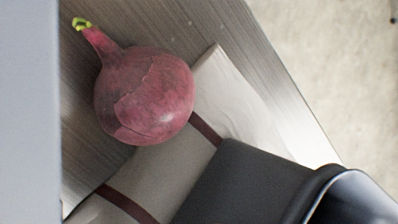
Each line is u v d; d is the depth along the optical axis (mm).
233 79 427
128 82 303
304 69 1793
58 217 93
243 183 389
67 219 369
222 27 404
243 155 402
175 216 422
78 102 347
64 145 351
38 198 86
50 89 86
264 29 1611
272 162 376
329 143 546
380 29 1999
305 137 516
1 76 74
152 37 367
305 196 324
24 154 81
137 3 351
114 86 306
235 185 394
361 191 353
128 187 395
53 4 85
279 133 486
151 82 302
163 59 312
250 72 439
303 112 501
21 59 78
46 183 88
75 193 368
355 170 325
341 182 349
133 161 390
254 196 372
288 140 501
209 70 408
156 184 412
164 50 323
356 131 2124
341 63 1913
